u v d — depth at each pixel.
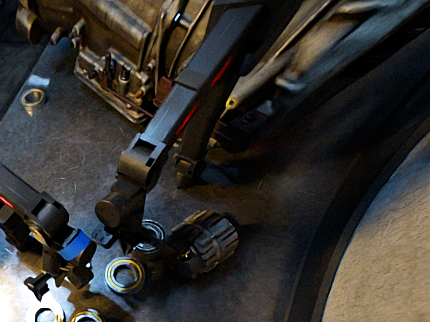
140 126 0.992
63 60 1.223
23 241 0.869
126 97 0.937
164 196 0.872
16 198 0.540
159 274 0.790
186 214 0.834
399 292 0.530
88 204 0.928
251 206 0.797
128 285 0.777
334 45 0.637
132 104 0.897
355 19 0.630
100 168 0.968
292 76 0.664
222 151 0.880
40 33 1.092
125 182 0.556
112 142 0.996
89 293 0.818
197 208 0.833
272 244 0.747
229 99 0.677
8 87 2.653
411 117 0.752
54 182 0.994
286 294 0.699
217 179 0.850
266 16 0.472
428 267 0.525
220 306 0.723
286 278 0.712
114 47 0.885
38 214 0.538
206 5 0.697
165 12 0.726
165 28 0.739
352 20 0.631
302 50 0.658
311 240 0.730
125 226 0.627
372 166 0.724
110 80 0.950
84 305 0.809
